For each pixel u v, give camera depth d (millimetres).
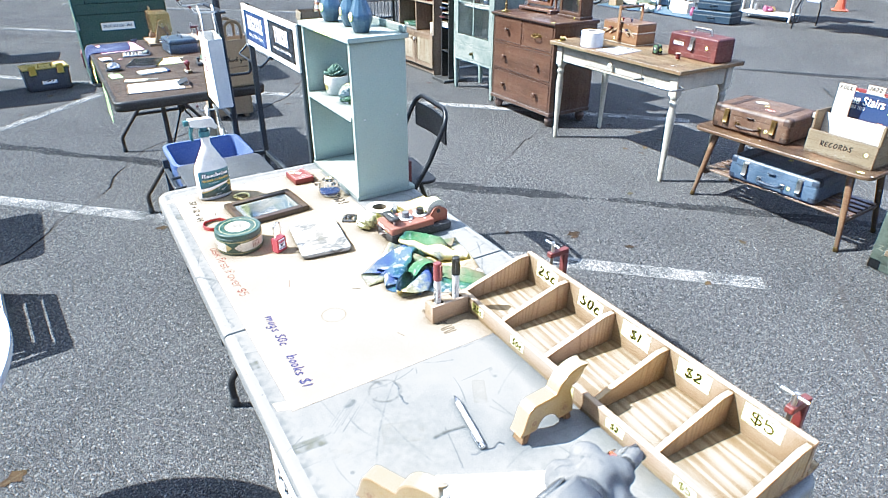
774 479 921
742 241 3295
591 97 5906
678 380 1173
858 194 3871
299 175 2111
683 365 1152
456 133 4901
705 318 2662
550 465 776
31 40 8467
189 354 2424
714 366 2376
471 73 6768
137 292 2819
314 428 1097
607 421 1078
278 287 1512
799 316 2677
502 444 1067
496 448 1058
